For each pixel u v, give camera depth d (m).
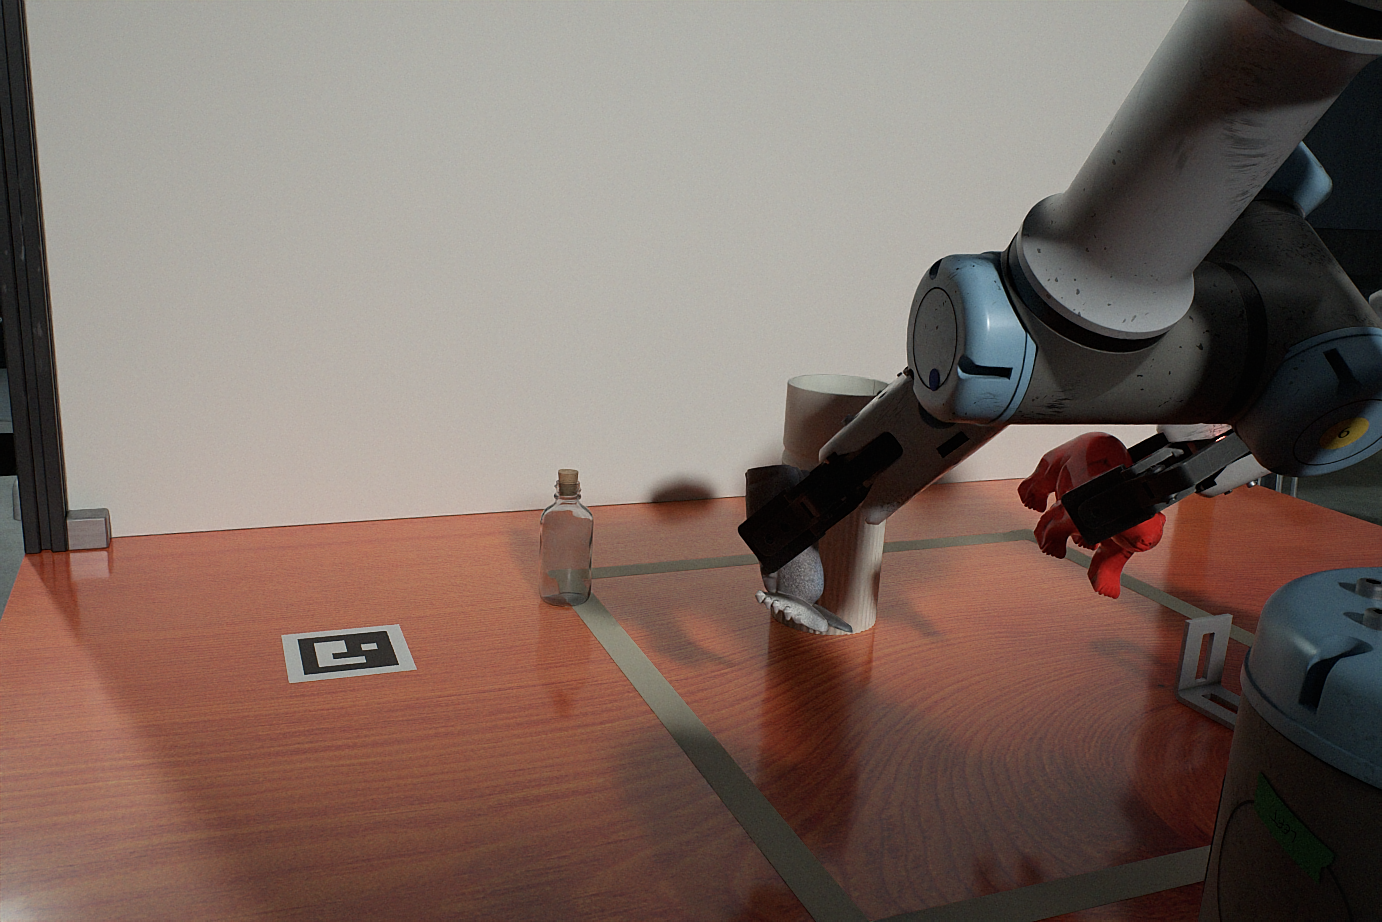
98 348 0.948
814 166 1.143
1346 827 0.216
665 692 0.760
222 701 0.717
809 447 0.838
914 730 0.728
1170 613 0.947
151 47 0.908
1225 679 0.827
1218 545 1.131
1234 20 0.311
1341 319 0.435
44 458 0.927
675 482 1.175
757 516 0.640
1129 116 0.355
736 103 1.096
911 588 0.972
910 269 1.213
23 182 0.873
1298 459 0.452
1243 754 0.244
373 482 1.060
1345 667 0.216
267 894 0.538
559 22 1.018
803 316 1.181
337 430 1.036
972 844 0.609
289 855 0.568
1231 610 0.961
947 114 1.183
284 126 0.957
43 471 0.935
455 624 0.850
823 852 0.594
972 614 0.923
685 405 1.157
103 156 0.914
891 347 1.229
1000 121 1.208
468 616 0.866
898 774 0.674
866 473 0.573
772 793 0.647
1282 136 0.331
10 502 1.330
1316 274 0.450
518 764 0.663
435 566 0.963
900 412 0.563
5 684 0.724
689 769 0.668
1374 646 0.220
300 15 0.941
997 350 0.409
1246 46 0.312
